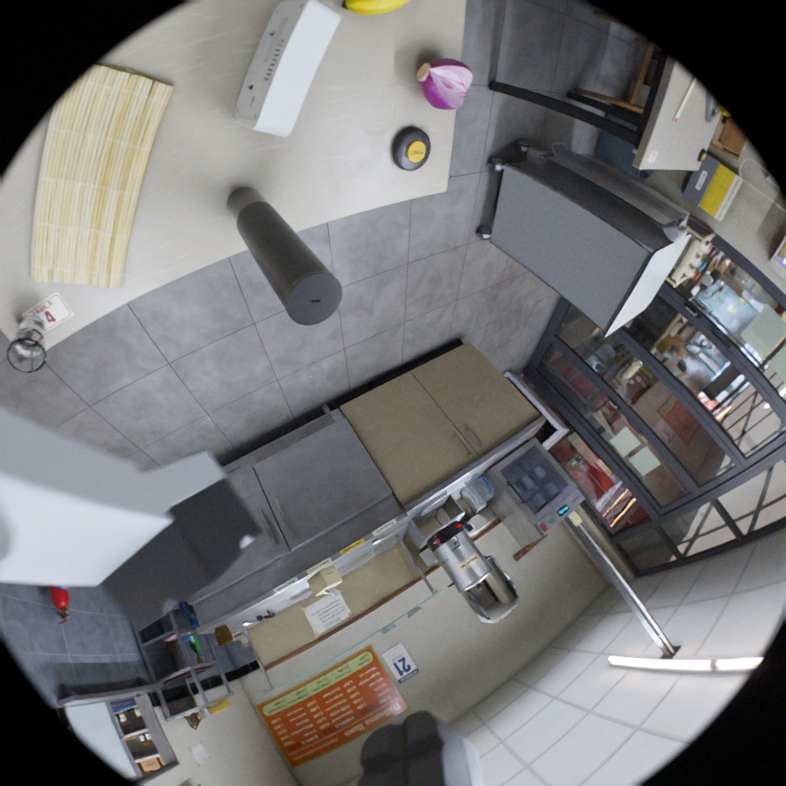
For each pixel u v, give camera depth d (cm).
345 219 124.5
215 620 135.1
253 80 24.6
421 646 349.1
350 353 188.7
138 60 18.4
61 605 137.6
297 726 294.2
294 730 291.2
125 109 21.1
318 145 36.4
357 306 164.6
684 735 89.9
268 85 22.7
